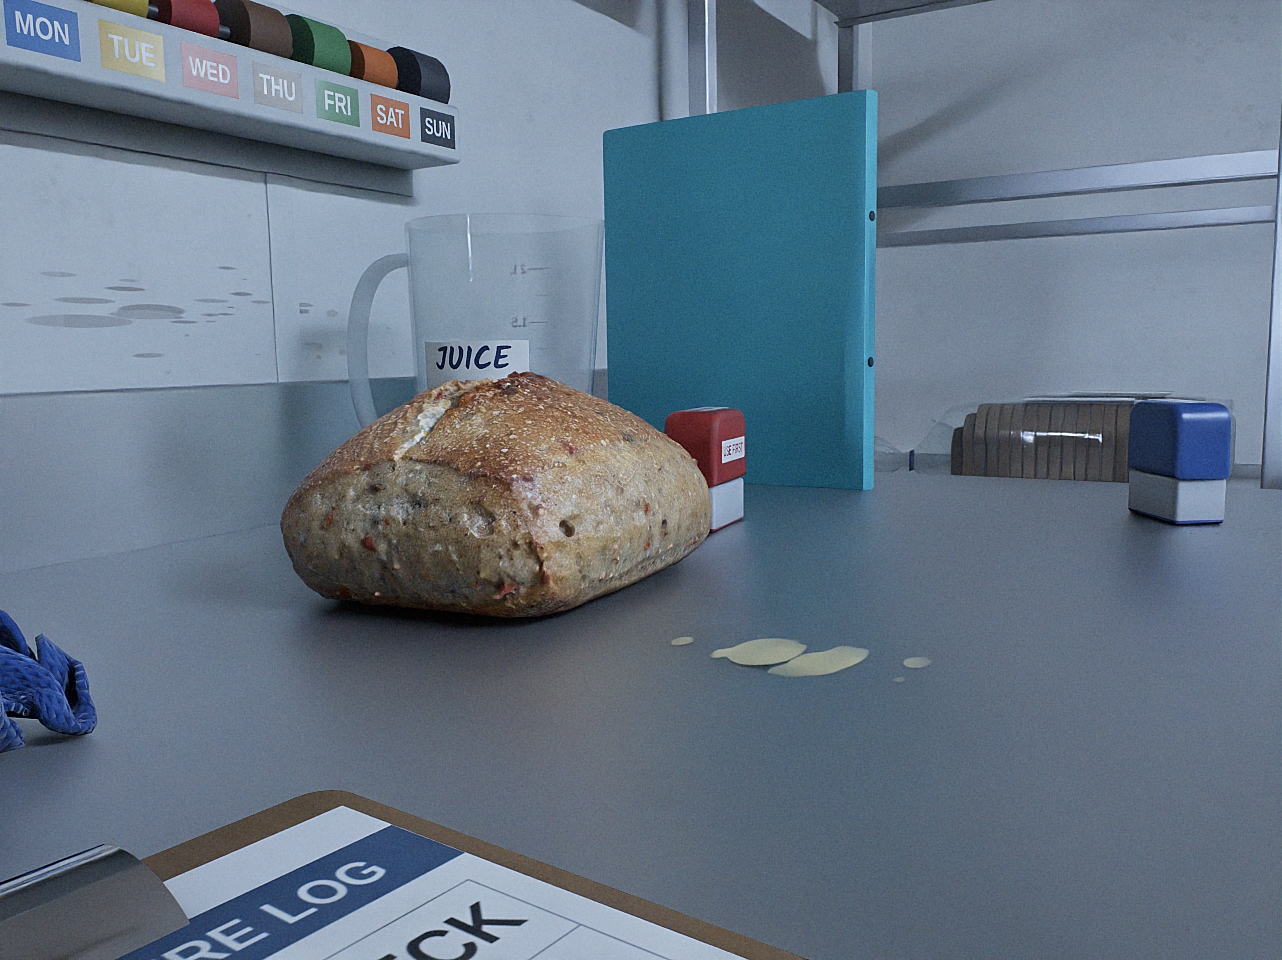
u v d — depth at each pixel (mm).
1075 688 365
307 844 248
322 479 482
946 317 1850
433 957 197
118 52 600
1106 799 275
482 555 440
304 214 799
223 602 515
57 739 332
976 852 248
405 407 509
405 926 208
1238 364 1632
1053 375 1771
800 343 894
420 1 894
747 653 411
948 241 1499
